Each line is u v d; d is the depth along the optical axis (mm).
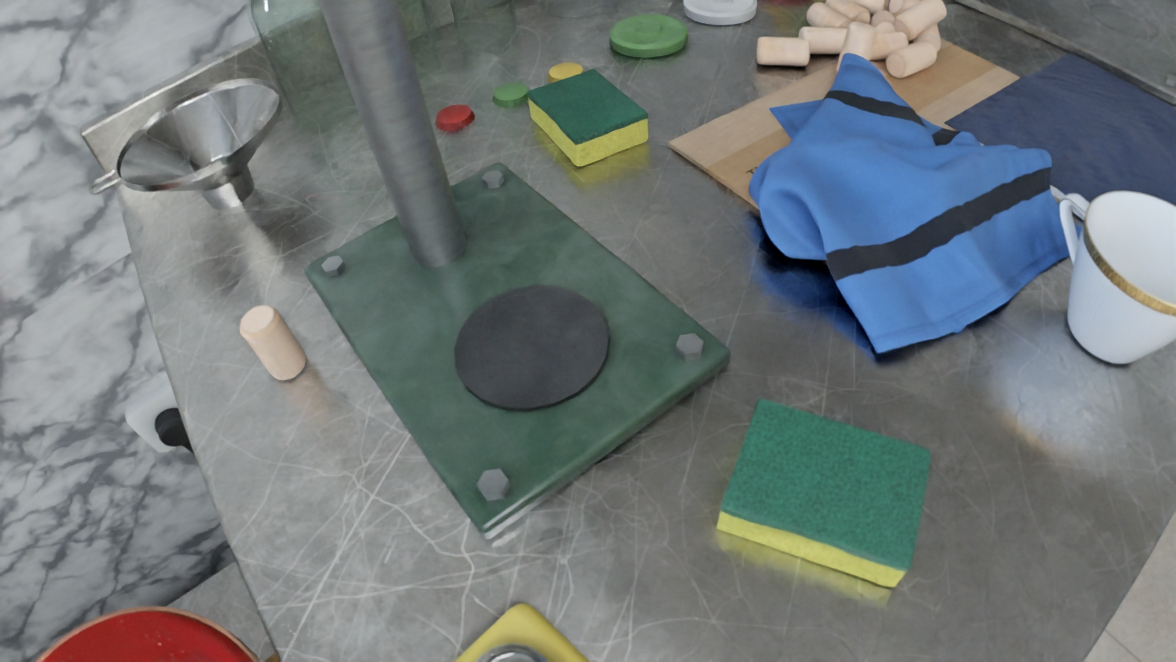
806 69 516
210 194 451
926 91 479
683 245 396
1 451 579
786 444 280
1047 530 263
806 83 494
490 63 563
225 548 890
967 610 247
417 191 343
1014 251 367
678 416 321
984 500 277
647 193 429
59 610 740
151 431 681
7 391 554
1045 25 538
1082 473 278
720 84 509
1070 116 447
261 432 335
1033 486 277
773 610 258
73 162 491
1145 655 943
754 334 349
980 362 324
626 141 456
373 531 295
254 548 292
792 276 372
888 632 246
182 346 380
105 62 465
